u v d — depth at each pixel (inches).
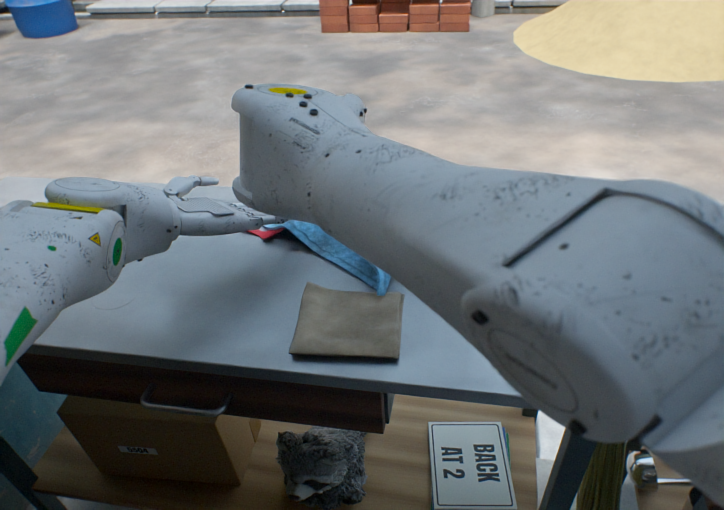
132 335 27.08
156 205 24.43
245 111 16.40
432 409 46.68
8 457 40.69
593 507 39.81
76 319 28.24
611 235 8.62
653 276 8.11
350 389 25.63
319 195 14.08
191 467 41.29
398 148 13.52
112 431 39.06
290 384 26.24
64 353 27.02
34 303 15.96
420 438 44.57
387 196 12.20
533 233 9.24
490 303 8.72
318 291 28.19
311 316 26.71
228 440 39.17
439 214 10.79
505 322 8.72
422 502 40.40
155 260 31.77
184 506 41.26
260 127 15.97
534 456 42.73
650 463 42.59
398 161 12.81
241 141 17.62
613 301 7.97
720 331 8.35
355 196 12.94
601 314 7.89
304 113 15.64
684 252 8.25
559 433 62.19
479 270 9.17
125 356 26.22
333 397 26.31
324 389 26.00
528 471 41.79
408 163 12.63
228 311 28.02
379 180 12.60
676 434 7.92
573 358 7.76
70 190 22.15
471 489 40.47
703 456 7.05
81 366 28.57
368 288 28.75
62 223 19.55
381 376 24.15
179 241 33.11
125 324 27.72
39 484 43.40
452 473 41.54
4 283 15.36
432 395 23.90
